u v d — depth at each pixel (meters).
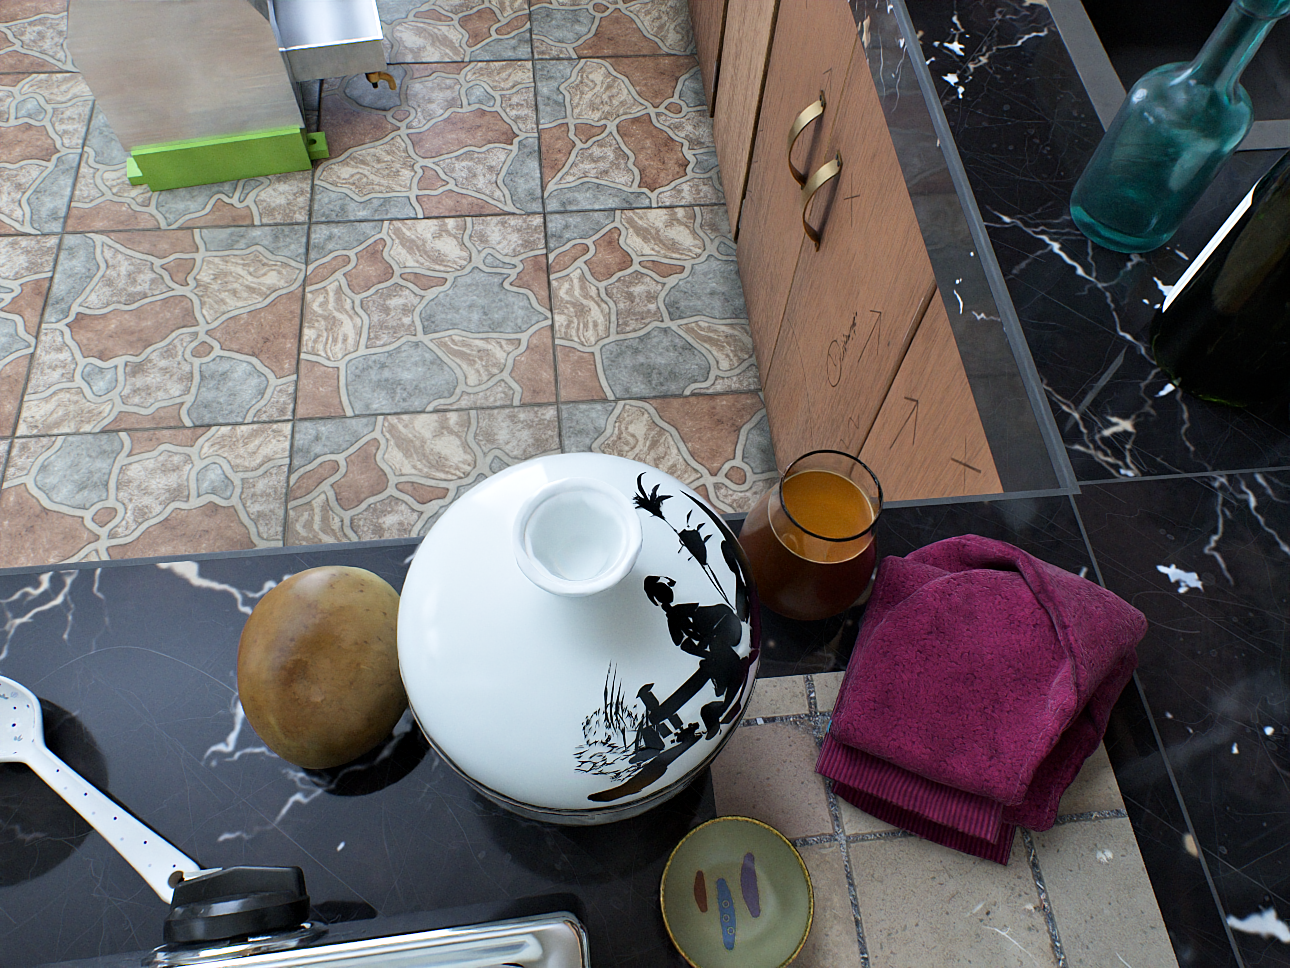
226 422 1.455
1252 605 0.534
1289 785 0.487
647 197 1.714
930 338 0.812
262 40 1.498
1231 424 0.591
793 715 0.492
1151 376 0.607
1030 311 0.628
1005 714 0.445
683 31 1.936
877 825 0.468
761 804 0.471
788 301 1.293
